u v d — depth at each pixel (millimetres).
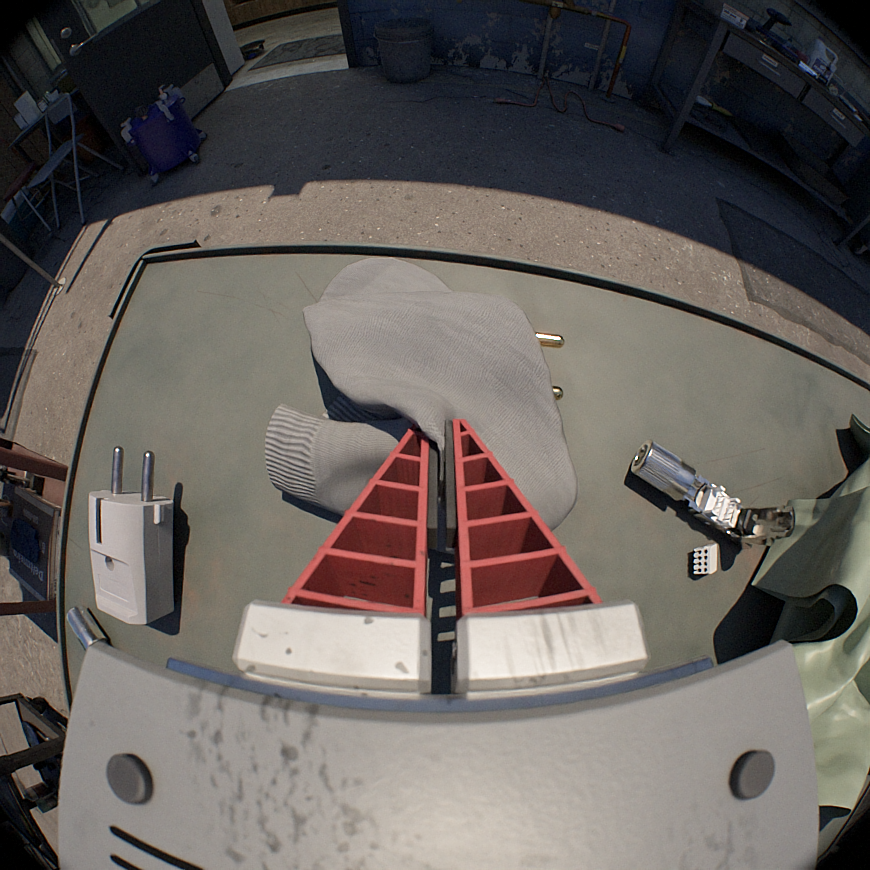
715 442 140
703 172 1290
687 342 151
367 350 111
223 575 132
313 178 1257
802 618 96
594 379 147
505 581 67
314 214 1204
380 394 96
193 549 135
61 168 1670
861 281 1180
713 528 128
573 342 151
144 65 889
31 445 1038
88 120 1263
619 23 960
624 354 149
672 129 1167
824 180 952
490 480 86
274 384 150
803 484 133
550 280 158
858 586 57
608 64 1263
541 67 1383
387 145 1293
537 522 69
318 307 116
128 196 1354
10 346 1183
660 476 124
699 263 1139
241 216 1226
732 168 1324
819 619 91
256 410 147
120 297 162
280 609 51
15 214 1214
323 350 111
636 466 130
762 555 127
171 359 155
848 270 1192
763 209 1250
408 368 111
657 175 1260
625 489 137
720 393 145
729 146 1391
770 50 462
